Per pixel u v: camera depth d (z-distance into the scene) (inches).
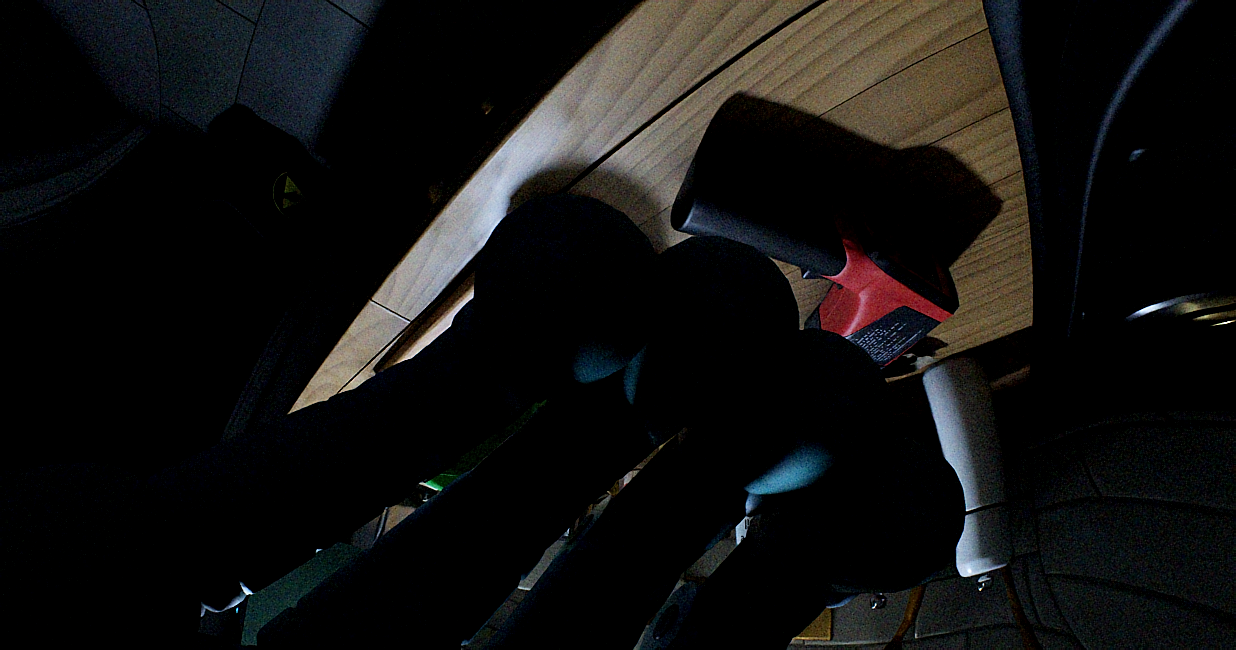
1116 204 5.94
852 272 6.94
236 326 99.20
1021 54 4.44
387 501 2.08
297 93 42.39
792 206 6.55
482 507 2.35
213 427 151.46
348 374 18.12
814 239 6.68
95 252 59.93
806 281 9.44
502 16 34.86
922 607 15.03
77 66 35.67
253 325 96.83
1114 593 9.92
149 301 96.74
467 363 2.03
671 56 5.81
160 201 59.23
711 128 6.72
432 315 12.29
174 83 38.59
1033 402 13.70
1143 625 9.54
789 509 2.29
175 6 30.40
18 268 34.92
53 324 66.05
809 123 6.31
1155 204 5.84
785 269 9.23
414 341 12.88
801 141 6.61
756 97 6.13
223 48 35.72
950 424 10.30
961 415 10.06
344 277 66.07
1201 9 3.14
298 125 46.36
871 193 7.17
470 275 10.56
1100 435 11.58
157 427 138.54
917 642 14.16
